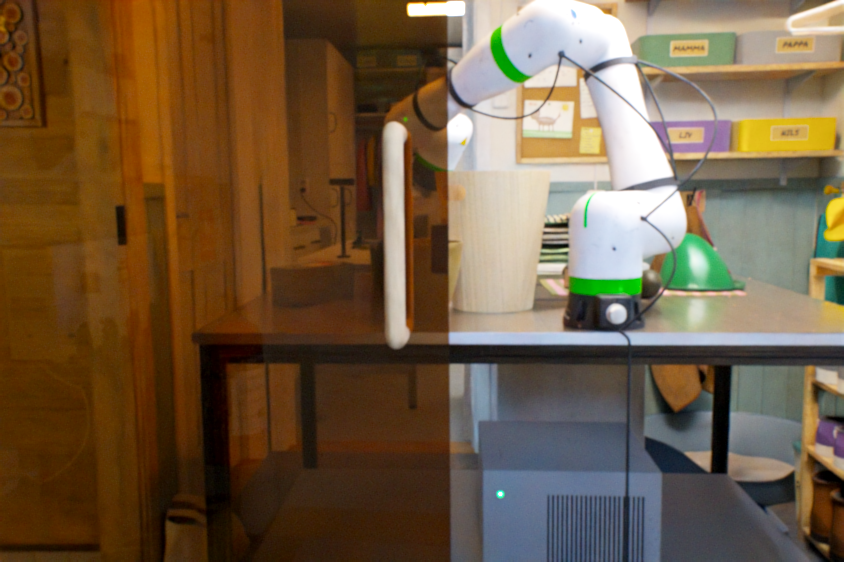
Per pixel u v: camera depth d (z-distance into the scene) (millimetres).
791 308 1617
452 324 1466
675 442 3030
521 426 1914
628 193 1444
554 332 1375
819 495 2242
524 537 1636
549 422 1944
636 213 1390
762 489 2605
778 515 2550
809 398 2307
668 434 3022
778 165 2936
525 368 2527
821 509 2240
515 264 1580
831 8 2139
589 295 1396
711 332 1362
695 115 2934
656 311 1594
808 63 2647
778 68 2655
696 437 3042
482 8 2925
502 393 2542
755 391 3048
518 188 1540
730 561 1771
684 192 2954
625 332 1369
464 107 1649
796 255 2972
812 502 2267
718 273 1882
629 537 1623
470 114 3113
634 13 2903
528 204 1561
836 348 1359
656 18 2900
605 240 1371
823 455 2228
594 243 1379
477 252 1574
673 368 2912
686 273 1892
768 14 2872
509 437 1831
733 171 2950
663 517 2001
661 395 3076
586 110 2944
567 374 2519
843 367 2076
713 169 2954
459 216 1577
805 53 2649
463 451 3162
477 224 1559
